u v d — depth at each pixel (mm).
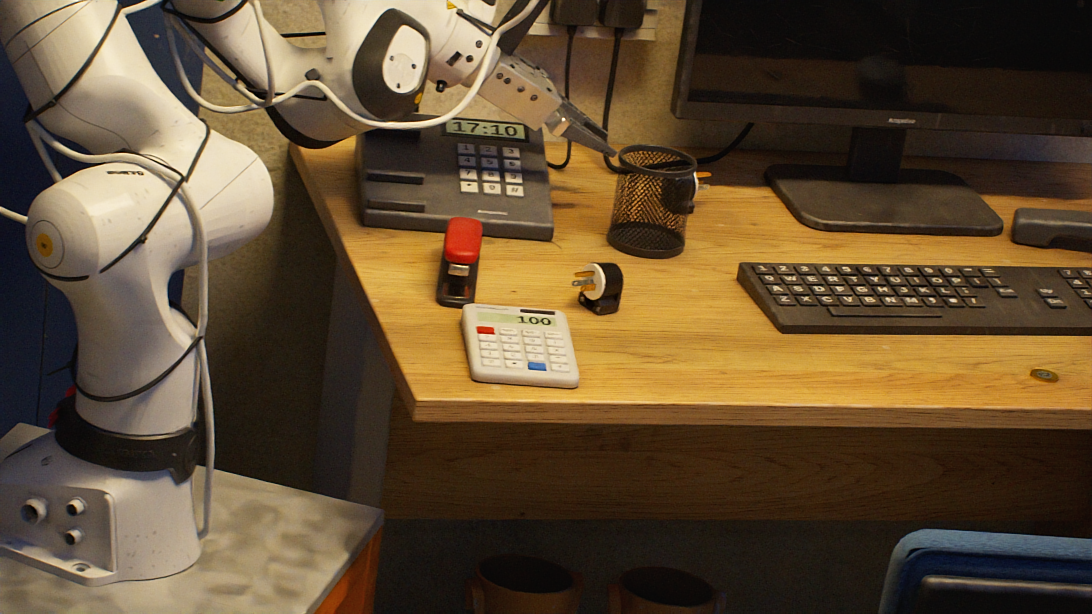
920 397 2986
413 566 3723
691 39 3328
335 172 3353
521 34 3190
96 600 2783
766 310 3127
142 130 2760
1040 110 3461
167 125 2753
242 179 2778
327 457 3419
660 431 3538
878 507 3650
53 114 2741
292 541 2939
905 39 3386
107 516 2797
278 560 2900
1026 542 2333
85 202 2658
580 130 3249
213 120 3433
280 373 3578
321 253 3529
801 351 3054
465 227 3094
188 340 2780
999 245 3405
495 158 3320
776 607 3869
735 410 2921
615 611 3499
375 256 3144
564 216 3317
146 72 2756
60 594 2784
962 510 3680
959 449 3644
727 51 3343
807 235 3357
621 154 3229
